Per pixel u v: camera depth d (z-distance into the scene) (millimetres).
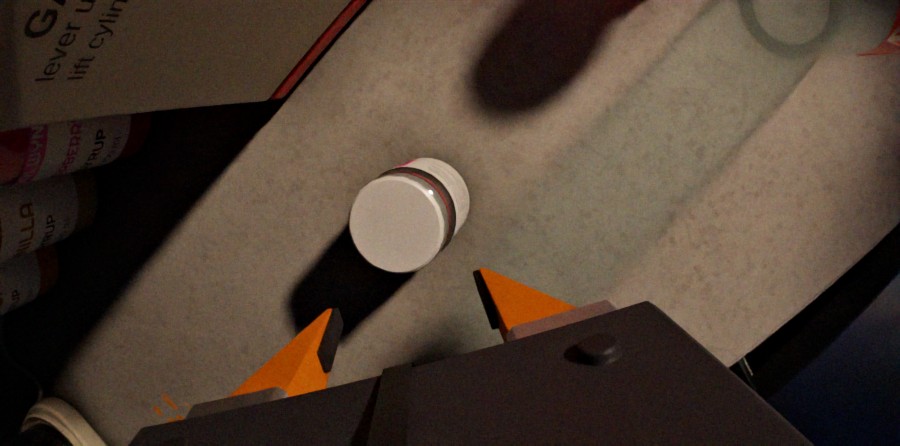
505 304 128
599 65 300
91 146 319
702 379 62
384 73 329
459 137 329
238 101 289
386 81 330
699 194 305
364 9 321
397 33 321
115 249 415
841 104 271
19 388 508
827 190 286
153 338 429
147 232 402
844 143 276
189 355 423
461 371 82
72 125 295
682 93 293
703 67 287
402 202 271
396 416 69
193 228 390
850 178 280
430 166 304
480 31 310
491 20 307
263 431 78
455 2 309
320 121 346
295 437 75
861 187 280
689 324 326
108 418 474
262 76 288
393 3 317
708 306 321
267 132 357
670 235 315
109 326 439
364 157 346
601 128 309
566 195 324
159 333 426
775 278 306
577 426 61
